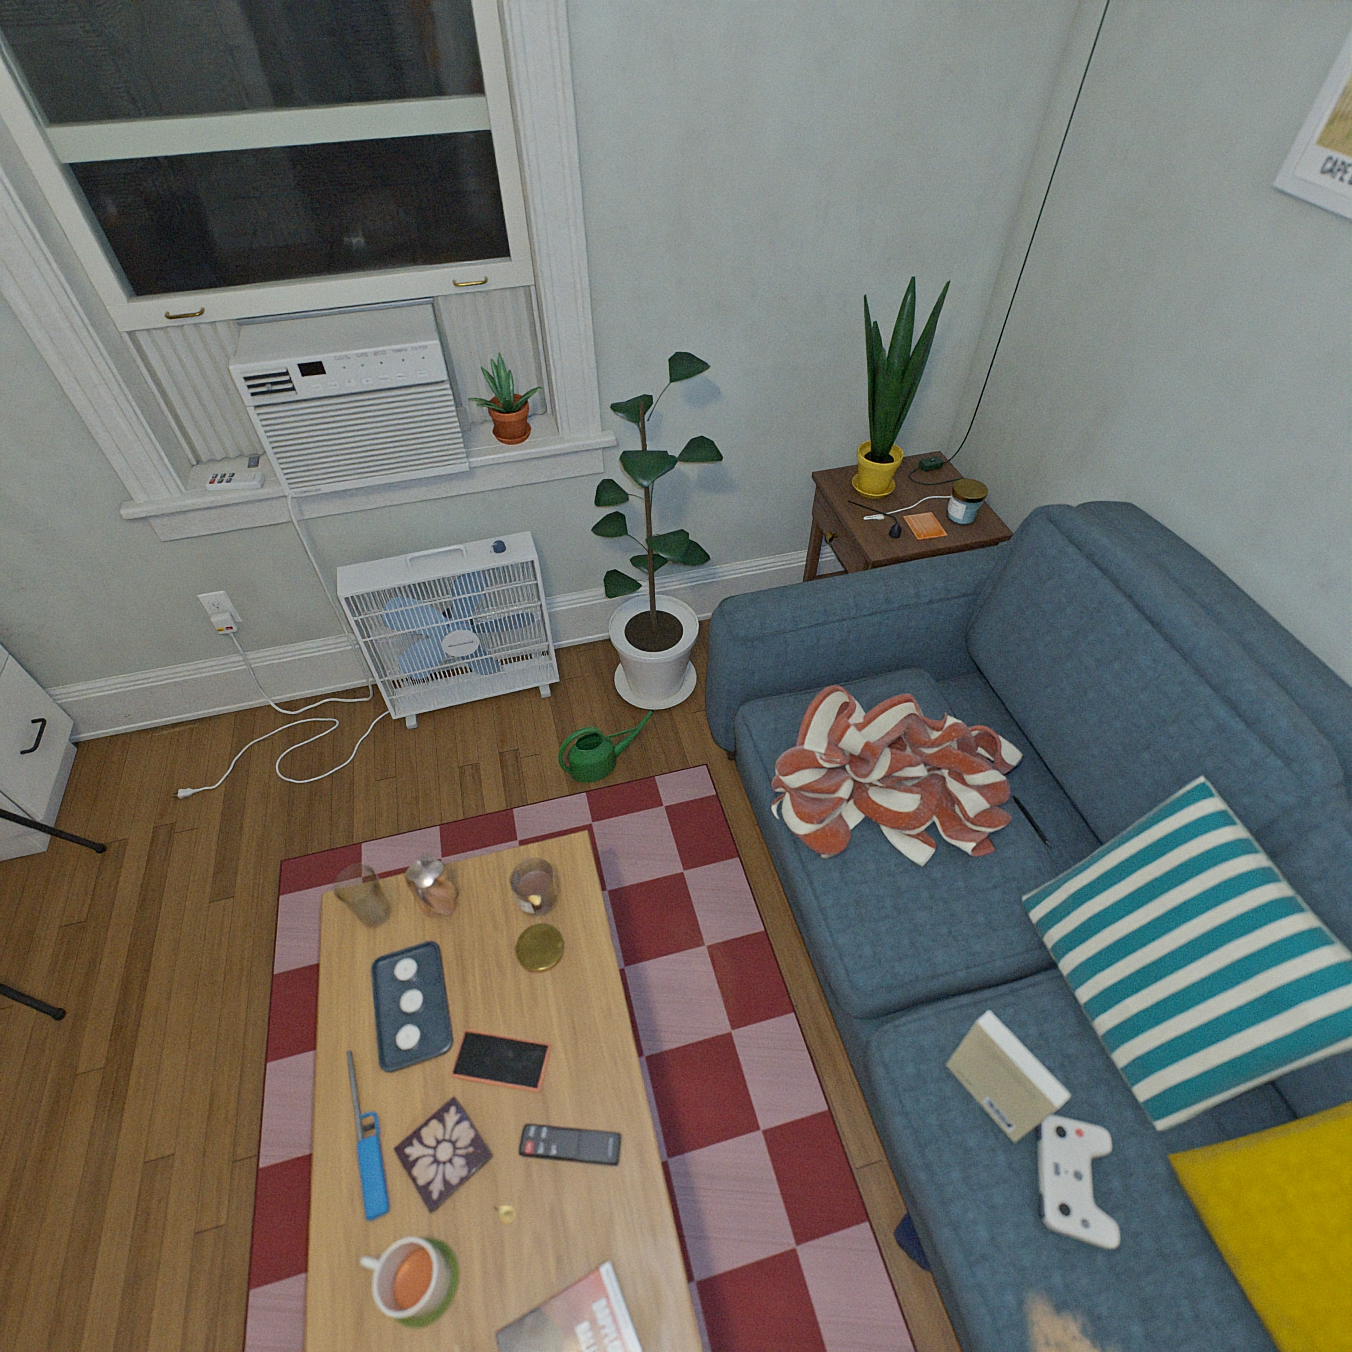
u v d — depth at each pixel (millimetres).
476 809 2102
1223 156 1344
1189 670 1305
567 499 2121
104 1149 1575
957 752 1550
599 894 1480
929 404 2208
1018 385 1973
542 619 2302
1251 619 1377
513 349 1908
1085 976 1291
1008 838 1539
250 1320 1392
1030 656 1610
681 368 1704
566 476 2049
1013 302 1930
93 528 1833
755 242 1752
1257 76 1263
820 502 2172
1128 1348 1041
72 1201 1517
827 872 1496
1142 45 1451
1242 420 1406
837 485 2137
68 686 2133
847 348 2009
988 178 1785
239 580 2037
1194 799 1254
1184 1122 1211
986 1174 1167
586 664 2452
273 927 1884
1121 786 1421
